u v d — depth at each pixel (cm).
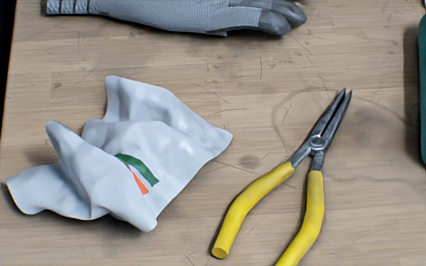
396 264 66.9
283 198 71.3
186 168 71.3
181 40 84.4
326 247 68.0
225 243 66.8
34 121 77.1
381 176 72.9
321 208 69.2
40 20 86.5
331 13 87.2
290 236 68.7
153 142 71.6
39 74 81.2
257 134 76.1
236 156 74.4
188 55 82.9
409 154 74.5
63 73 81.3
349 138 75.8
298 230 69.1
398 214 70.2
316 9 87.6
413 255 67.4
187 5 83.5
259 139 75.7
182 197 71.4
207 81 80.6
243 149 74.9
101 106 78.4
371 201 71.1
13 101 78.8
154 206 69.0
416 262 67.0
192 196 71.5
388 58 82.7
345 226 69.4
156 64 82.1
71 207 68.6
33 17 86.8
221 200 71.2
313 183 70.8
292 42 84.2
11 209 70.5
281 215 70.1
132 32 85.2
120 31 85.3
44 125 76.8
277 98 79.1
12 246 68.0
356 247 68.0
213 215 70.1
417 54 83.1
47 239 68.5
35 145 75.2
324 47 83.7
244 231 69.1
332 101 78.8
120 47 83.7
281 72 81.4
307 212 69.0
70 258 67.3
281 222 69.7
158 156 71.6
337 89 79.9
